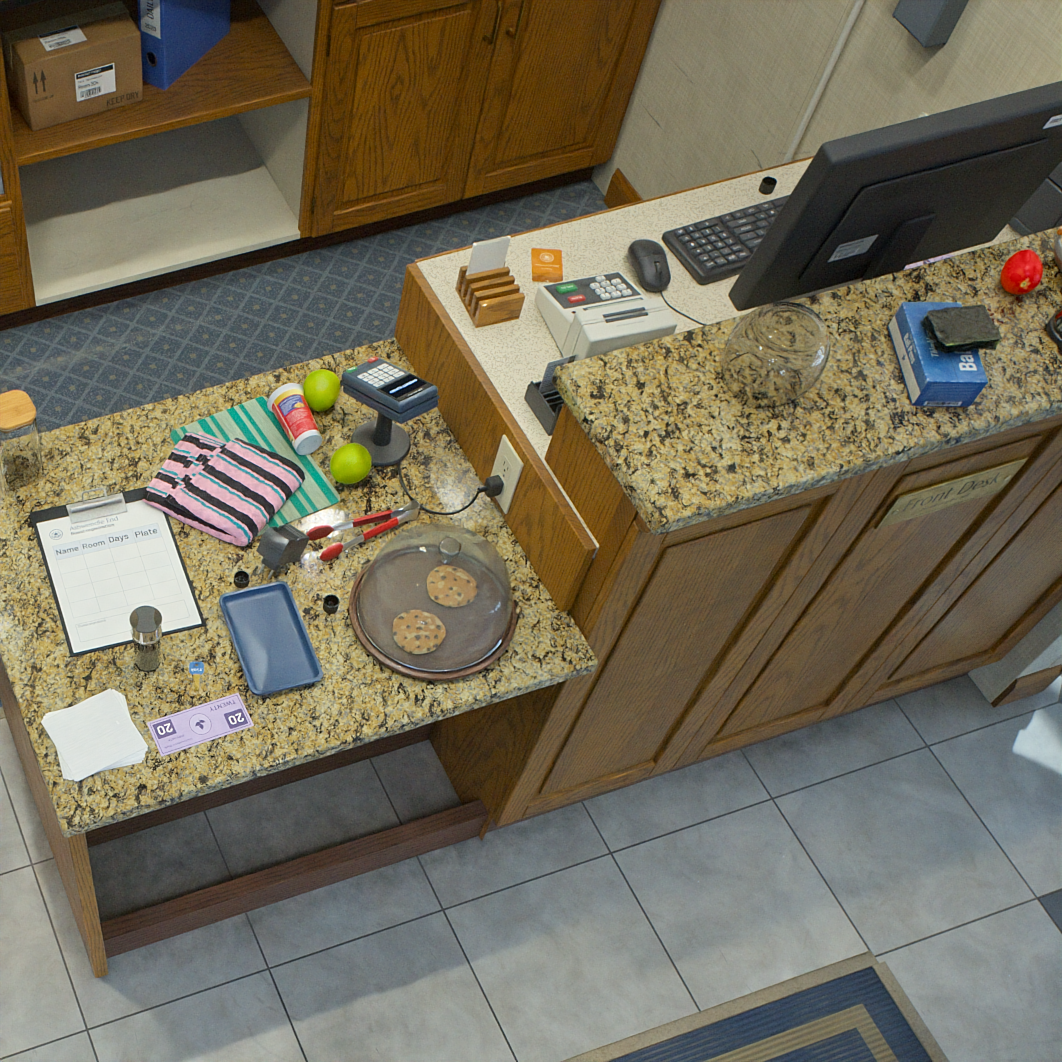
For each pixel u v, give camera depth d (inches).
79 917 95.51
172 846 106.54
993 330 68.41
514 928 102.74
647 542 71.33
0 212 118.41
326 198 129.38
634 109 132.44
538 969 101.14
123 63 114.79
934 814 106.70
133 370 131.02
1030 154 73.08
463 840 106.20
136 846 106.59
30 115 115.38
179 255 131.81
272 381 89.08
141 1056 98.49
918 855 105.04
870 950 101.29
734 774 108.72
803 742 110.02
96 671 78.45
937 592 91.31
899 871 104.42
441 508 83.75
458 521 83.24
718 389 70.48
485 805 103.03
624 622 79.87
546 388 78.31
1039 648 104.73
